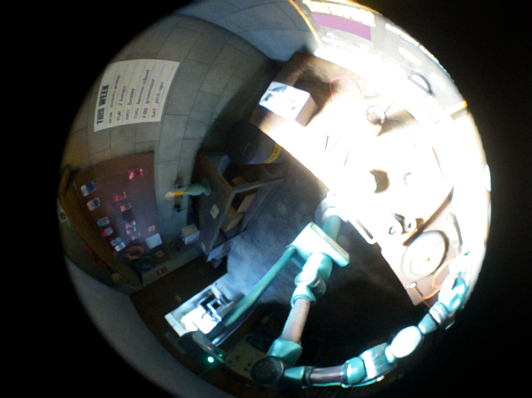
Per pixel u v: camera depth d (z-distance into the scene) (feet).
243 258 8.427
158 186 3.010
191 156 3.332
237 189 3.164
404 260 1.587
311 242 2.312
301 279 1.791
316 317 6.474
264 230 6.570
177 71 1.197
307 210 5.036
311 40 0.822
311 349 6.914
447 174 0.685
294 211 5.360
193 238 4.692
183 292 7.289
